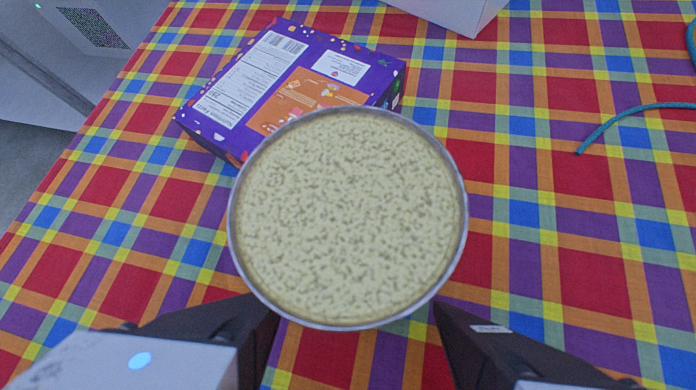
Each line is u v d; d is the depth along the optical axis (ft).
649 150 0.641
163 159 0.808
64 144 4.323
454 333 0.352
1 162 4.332
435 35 0.879
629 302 0.525
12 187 4.090
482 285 0.568
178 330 0.264
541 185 0.638
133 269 0.678
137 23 3.510
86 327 0.633
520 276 0.566
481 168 0.674
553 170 0.649
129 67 1.003
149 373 0.207
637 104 0.693
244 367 0.259
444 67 0.820
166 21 1.094
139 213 0.742
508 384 0.236
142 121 0.882
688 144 0.635
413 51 0.862
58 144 4.340
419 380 0.515
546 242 0.587
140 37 3.578
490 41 0.840
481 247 0.599
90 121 0.912
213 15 1.071
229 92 0.714
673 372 0.476
